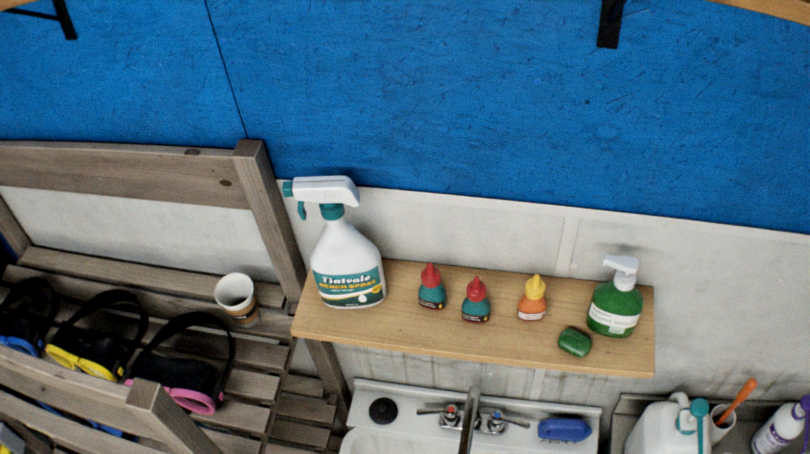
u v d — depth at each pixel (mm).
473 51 731
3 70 872
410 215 987
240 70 815
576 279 1033
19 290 1173
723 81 685
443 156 878
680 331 1109
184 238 1160
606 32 670
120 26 777
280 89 831
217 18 750
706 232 891
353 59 772
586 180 863
